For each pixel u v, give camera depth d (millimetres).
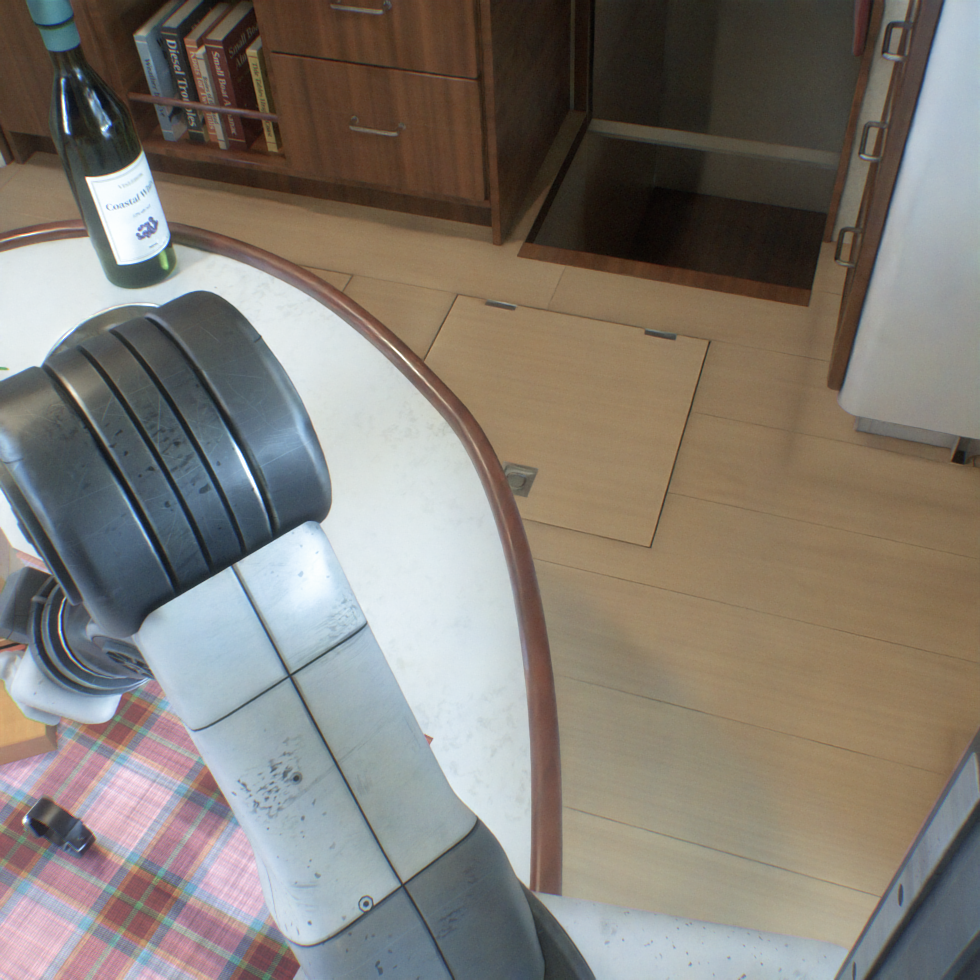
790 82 3421
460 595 877
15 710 798
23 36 2256
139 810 769
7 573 787
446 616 865
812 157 2545
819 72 3370
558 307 2167
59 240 1195
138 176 1058
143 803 773
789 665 1635
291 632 292
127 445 261
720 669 1635
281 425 276
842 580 1728
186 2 2274
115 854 750
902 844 1456
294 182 2414
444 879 317
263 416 274
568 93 2572
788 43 3335
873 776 1518
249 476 274
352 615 302
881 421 1899
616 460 1907
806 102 3452
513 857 739
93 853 751
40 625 541
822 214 3704
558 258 2258
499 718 806
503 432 1959
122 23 2250
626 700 1607
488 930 326
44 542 265
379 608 872
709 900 1418
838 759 1536
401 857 314
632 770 1537
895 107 1473
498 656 840
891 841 1459
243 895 728
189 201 2439
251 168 2349
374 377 1040
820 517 1810
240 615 285
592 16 2471
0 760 790
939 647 1645
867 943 319
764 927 1394
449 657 841
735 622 1686
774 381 2014
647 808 1501
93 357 274
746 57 3406
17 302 1130
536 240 2400
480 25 1948
